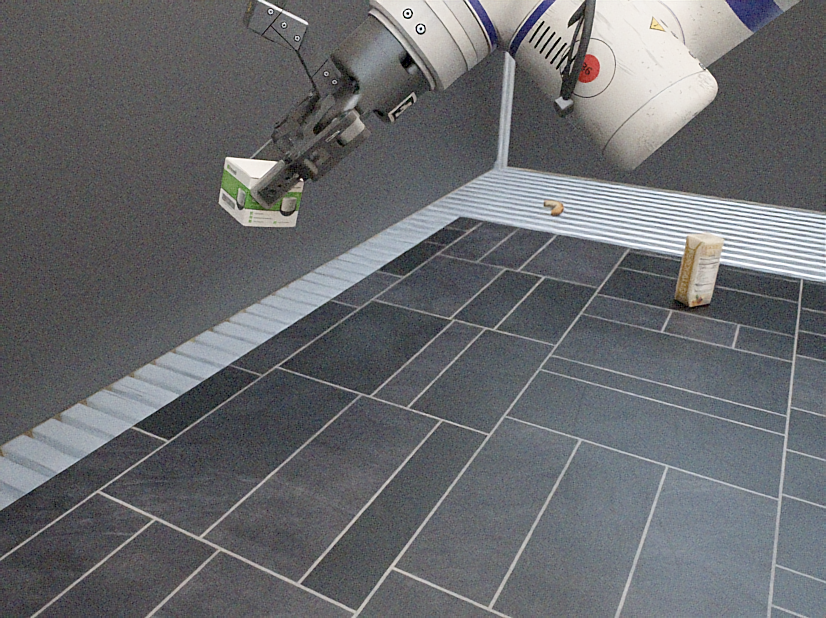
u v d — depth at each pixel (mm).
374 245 1244
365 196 1227
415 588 556
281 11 533
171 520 618
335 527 614
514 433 745
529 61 567
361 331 945
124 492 649
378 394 807
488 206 1464
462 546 598
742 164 1510
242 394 801
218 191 902
